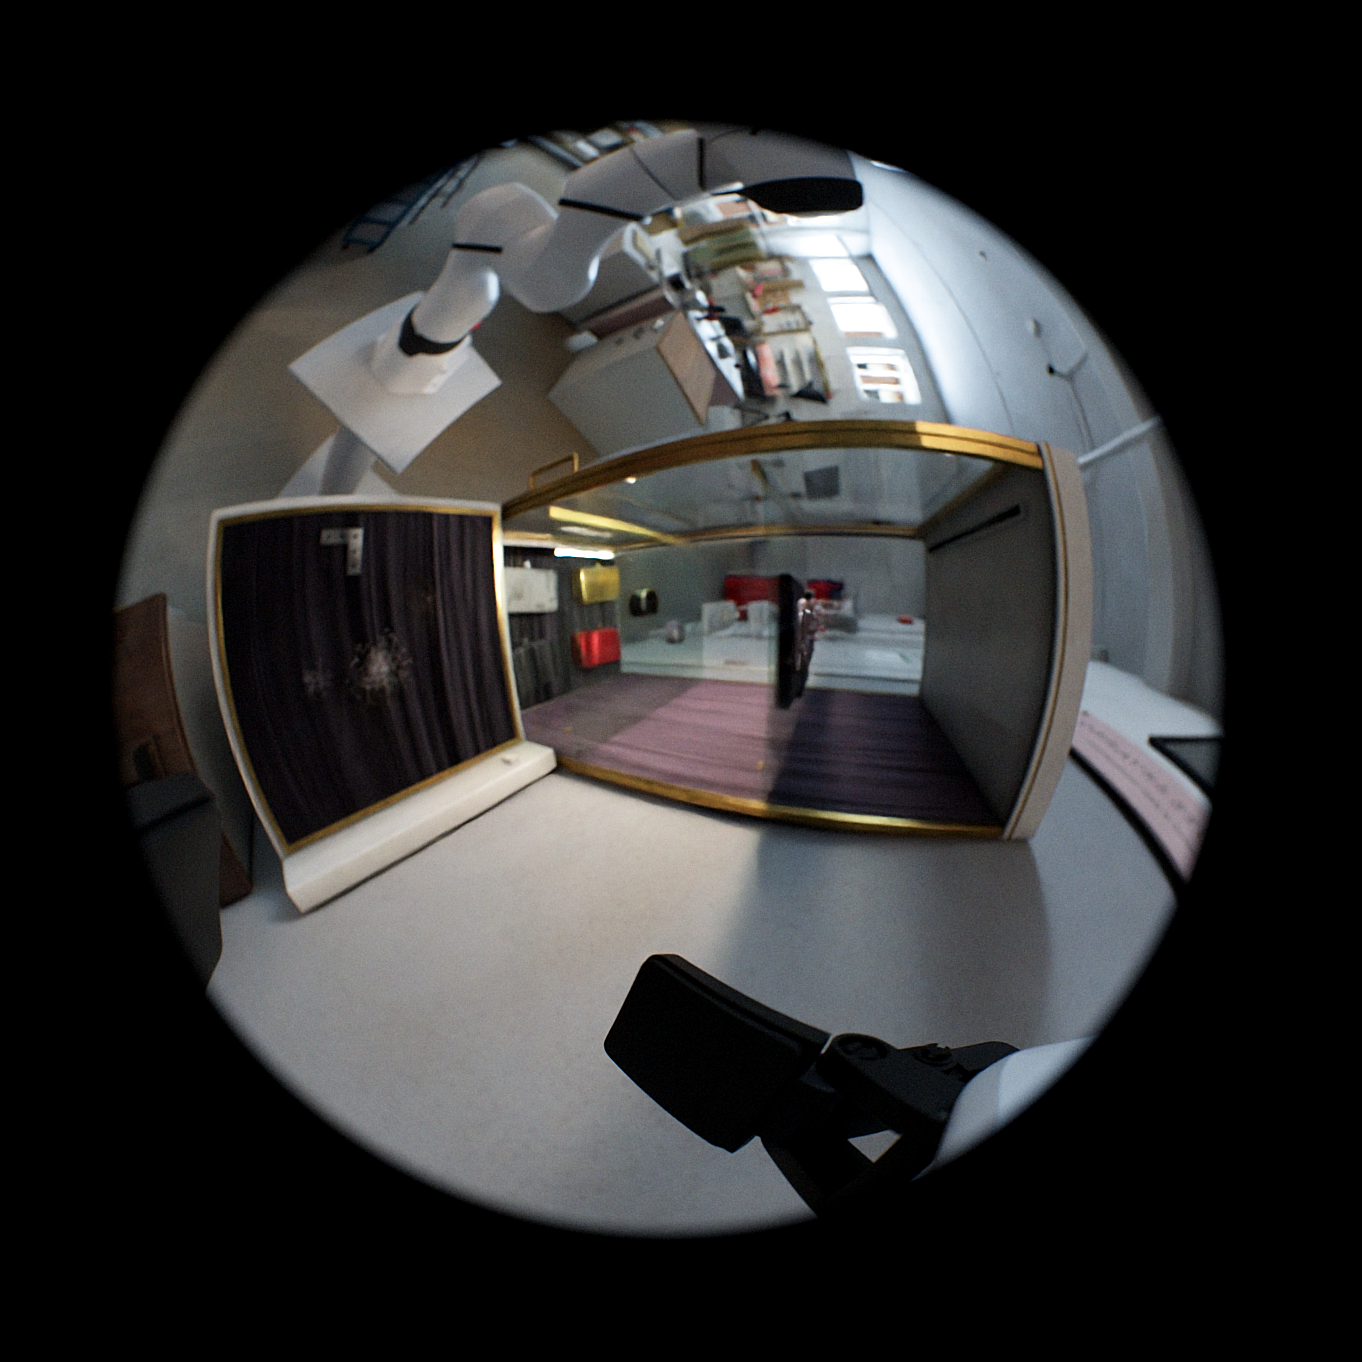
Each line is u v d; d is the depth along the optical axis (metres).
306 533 0.208
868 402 4.030
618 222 0.103
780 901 0.273
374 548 0.303
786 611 0.367
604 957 0.221
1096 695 0.551
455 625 0.440
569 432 1.698
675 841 0.382
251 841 0.195
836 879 0.286
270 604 0.182
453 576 0.425
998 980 0.094
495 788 0.441
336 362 0.159
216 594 0.106
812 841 0.353
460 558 0.430
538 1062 0.112
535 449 1.505
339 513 0.243
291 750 0.215
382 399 0.275
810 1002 0.158
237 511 0.107
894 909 0.225
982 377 1.681
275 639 0.194
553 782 0.527
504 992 0.169
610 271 0.923
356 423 0.255
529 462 1.493
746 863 0.334
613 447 1.902
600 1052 0.129
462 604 0.446
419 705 0.393
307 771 0.233
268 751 0.184
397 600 0.348
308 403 0.393
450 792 0.400
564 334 1.393
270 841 0.222
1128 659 0.700
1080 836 0.166
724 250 1.473
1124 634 0.735
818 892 0.274
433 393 0.353
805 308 3.575
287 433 0.377
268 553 0.166
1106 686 0.601
